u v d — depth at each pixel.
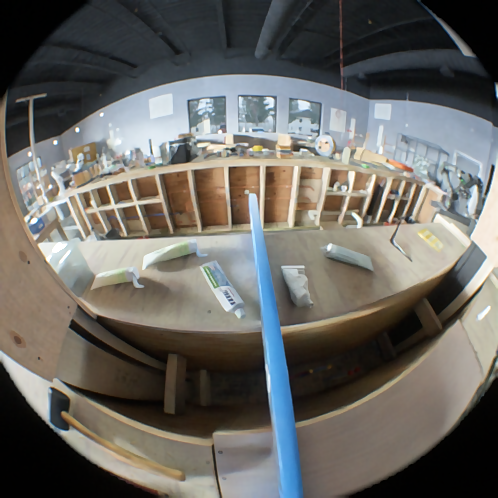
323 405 0.223
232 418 0.226
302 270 0.387
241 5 1.044
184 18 1.173
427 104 1.885
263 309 0.255
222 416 0.298
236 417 0.238
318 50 2.897
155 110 4.212
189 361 0.499
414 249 0.439
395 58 1.165
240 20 1.656
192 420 0.213
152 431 0.084
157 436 0.075
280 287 0.361
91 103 3.087
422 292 0.421
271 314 0.247
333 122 5.060
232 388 0.741
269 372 0.169
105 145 4.444
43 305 0.097
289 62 3.633
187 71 3.548
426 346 0.232
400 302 0.381
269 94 4.418
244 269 0.406
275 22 1.218
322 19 1.231
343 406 0.154
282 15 0.976
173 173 1.755
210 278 0.375
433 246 0.439
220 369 0.647
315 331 0.340
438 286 0.517
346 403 0.167
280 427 0.097
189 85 3.905
